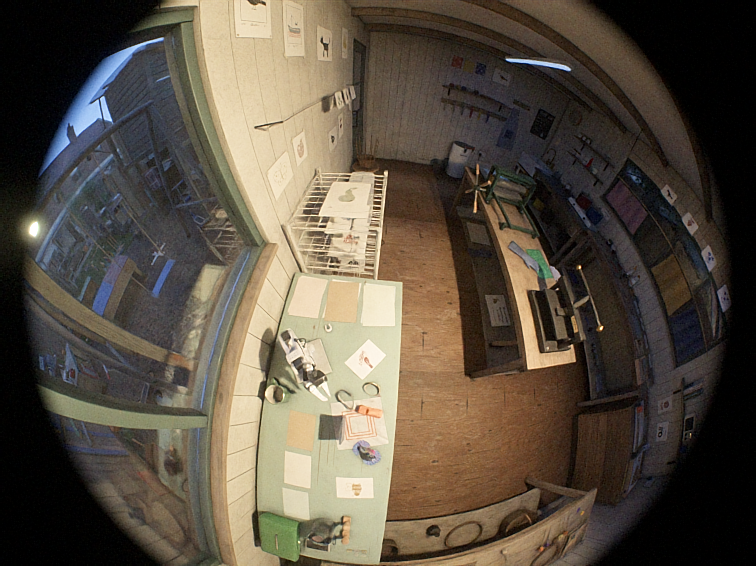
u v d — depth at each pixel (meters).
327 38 0.542
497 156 2.822
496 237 1.293
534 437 1.149
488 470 1.040
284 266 0.896
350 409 0.701
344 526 0.374
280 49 0.325
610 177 1.157
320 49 0.552
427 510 0.875
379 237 0.806
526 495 0.704
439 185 2.894
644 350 0.659
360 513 0.453
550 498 0.698
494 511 0.679
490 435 1.215
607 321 1.390
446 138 2.756
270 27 0.203
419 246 2.174
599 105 0.602
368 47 1.456
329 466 0.567
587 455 0.716
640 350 0.663
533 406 1.315
